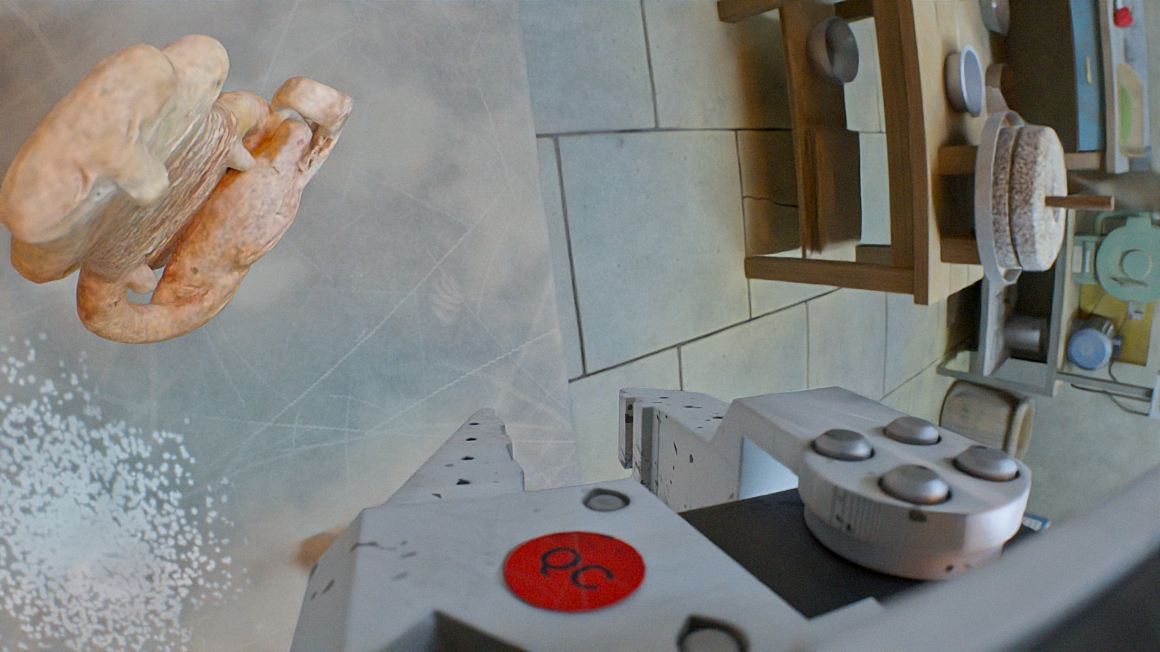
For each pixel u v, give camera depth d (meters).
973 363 2.786
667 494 0.099
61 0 0.117
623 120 1.253
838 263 1.291
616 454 1.381
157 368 0.150
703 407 0.102
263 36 0.153
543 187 1.164
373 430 0.194
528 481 0.234
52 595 0.134
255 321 0.167
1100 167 1.631
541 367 0.230
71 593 0.138
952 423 2.559
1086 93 1.600
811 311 1.772
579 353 1.275
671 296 1.408
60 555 0.135
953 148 1.011
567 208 1.205
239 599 0.171
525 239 0.218
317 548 0.187
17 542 0.127
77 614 0.139
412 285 0.195
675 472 0.094
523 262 0.219
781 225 1.624
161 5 0.134
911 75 0.991
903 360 2.252
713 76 1.393
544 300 0.227
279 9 0.154
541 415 0.233
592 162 1.223
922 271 1.089
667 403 0.107
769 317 1.646
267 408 0.172
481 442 0.088
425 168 0.192
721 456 0.072
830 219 1.393
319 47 0.164
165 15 0.135
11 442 0.125
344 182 0.177
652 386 1.415
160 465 0.153
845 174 1.411
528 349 0.226
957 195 1.130
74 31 0.121
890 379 2.200
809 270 1.359
